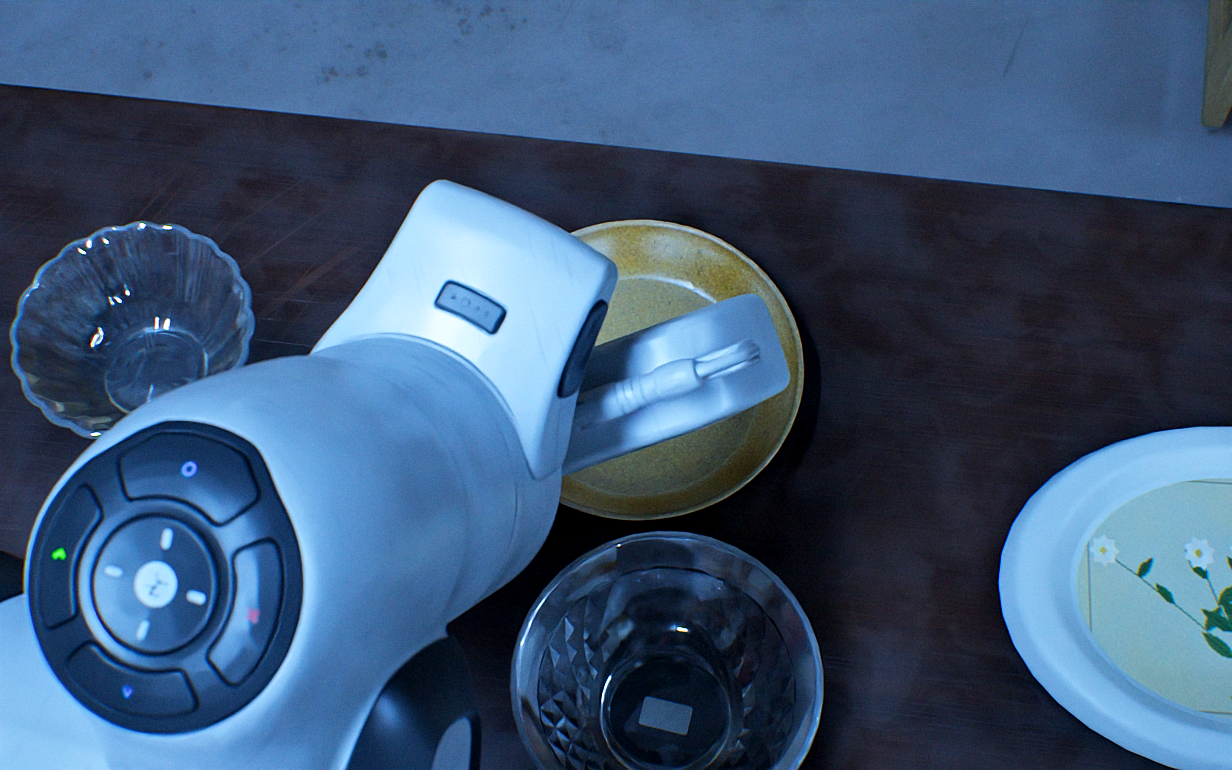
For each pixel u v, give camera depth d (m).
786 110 1.819
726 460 0.847
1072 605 0.810
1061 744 0.796
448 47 1.854
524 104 1.825
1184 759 0.779
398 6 1.876
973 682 0.808
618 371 0.609
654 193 0.912
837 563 0.831
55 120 0.934
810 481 0.848
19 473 0.854
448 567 0.495
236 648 0.427
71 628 0.437
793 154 1.798
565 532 0.839
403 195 0.913
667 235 0.879
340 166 0.921
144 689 0.432
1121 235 0.899
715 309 0.618
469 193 0.571
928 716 0.802
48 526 0.443
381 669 0.478
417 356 0.543
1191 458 0.832
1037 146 1.798
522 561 0.577
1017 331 0.878
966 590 0.825
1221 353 0.872
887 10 1.867
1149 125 1.806
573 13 1.870
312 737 0.457
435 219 0.568
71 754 0.487
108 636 0.435
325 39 1.860
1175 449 0.831
